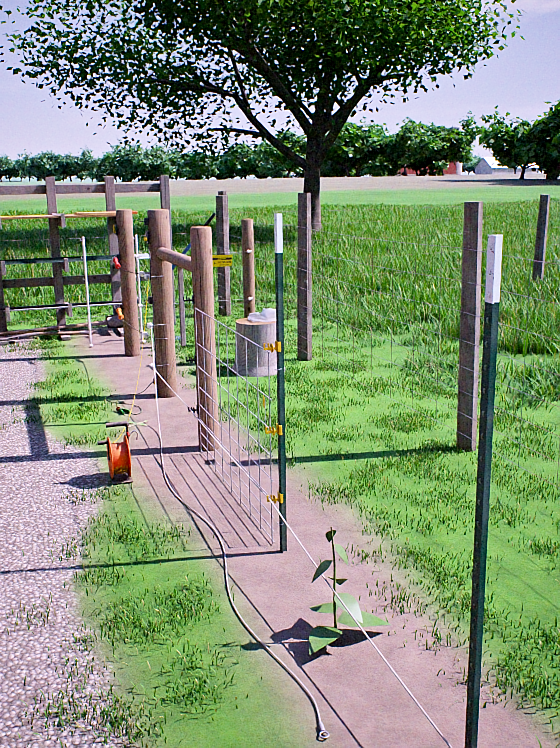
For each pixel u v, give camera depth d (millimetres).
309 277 6874
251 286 7636
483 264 12402
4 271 7781
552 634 2724
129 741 2259
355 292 10864
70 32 16401
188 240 17147
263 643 2722
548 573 3179
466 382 4522
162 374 5846
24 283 8345
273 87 19275
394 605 2950
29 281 8358
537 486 4031
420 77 17292
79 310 9853
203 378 4600
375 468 4366
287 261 13862
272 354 6520
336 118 19616
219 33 17996
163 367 5831
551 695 2434
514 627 2812
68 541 3480
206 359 4574
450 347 7169
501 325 7931
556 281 10536
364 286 10924
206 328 4534
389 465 4383
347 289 10462
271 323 6471
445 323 8064
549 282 10203
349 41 18362
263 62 17798
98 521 3735
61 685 2510
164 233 5618
